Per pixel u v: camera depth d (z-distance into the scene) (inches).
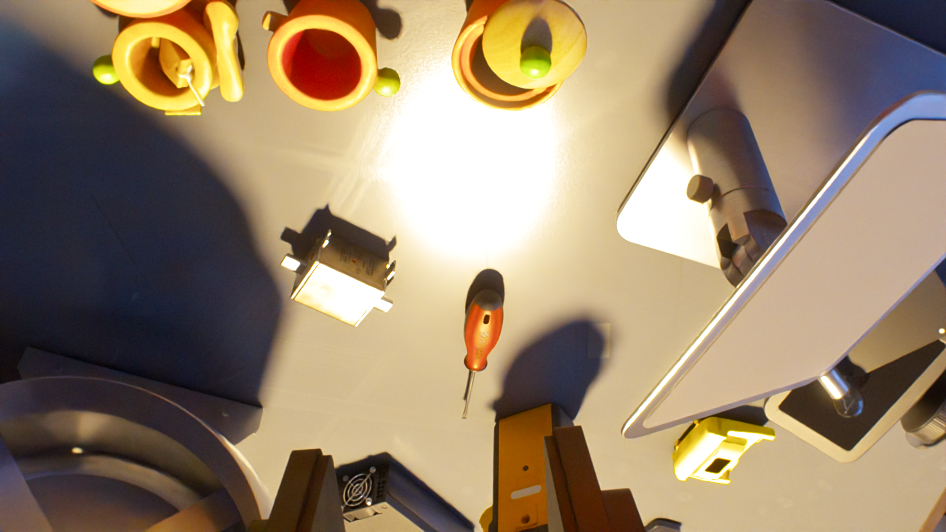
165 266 21.95
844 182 12.24
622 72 17.45
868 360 21.85
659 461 28.29
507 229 20.74
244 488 20.88
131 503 23.85
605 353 24.14
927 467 28.51
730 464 26.22
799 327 16.64
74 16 16.63
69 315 23.51
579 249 21.18
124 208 20.48
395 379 25.25
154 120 18.54
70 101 18.17
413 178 19.64
